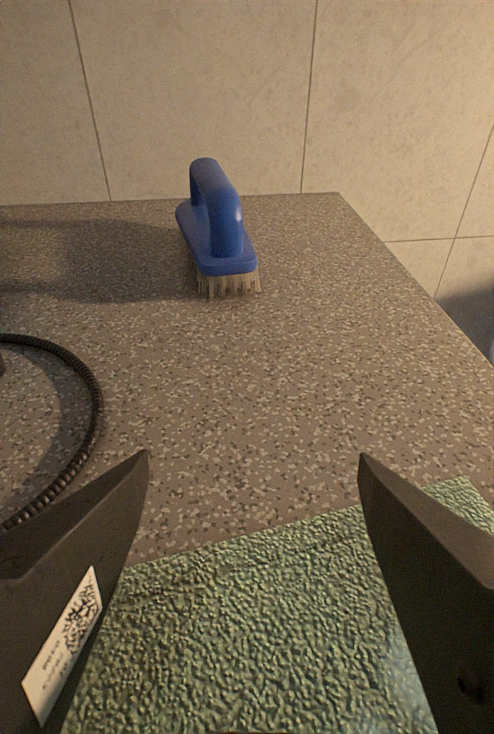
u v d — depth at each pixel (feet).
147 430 0.802
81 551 0.279
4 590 0.208
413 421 0.826
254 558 0.603
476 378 0.923
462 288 2.322
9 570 0.227
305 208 1.687
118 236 1.469
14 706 0.222
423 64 1.596
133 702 0.478
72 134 1.580
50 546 0.248
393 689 0.490
